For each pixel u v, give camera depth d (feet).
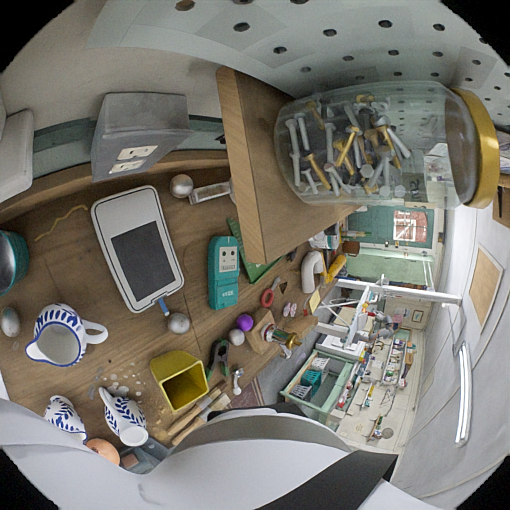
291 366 9.344
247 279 1.668
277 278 1.959
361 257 12.838
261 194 0.353
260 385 7.349
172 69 0.238
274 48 0.168
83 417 0.602
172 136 0.377
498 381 1.216
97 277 0.788
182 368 0.918
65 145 0.316
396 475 3.197
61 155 0.352
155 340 1.067
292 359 9.291
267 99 0.333
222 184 1.286
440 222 9.204
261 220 0.362
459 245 6.494
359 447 5.808
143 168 0.581
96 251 0.775
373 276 12.628
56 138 0.234
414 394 7.405
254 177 0.335
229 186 1.348
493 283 2.813
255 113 0.313
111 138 0.263
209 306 1.371
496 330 2.143
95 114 0.272
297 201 0.454
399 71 0.171
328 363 10.655
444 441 2.053
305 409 9.099
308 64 0.212
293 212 0.444
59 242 0.610
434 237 9.774
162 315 1.103
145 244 0.914
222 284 1.350
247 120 0.301
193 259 1.249
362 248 13.674
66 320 0.484
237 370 1.570
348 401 8.848
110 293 0.848
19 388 0.289
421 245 10.675
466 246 5.492
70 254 0.664
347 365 9.465
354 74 0.226
